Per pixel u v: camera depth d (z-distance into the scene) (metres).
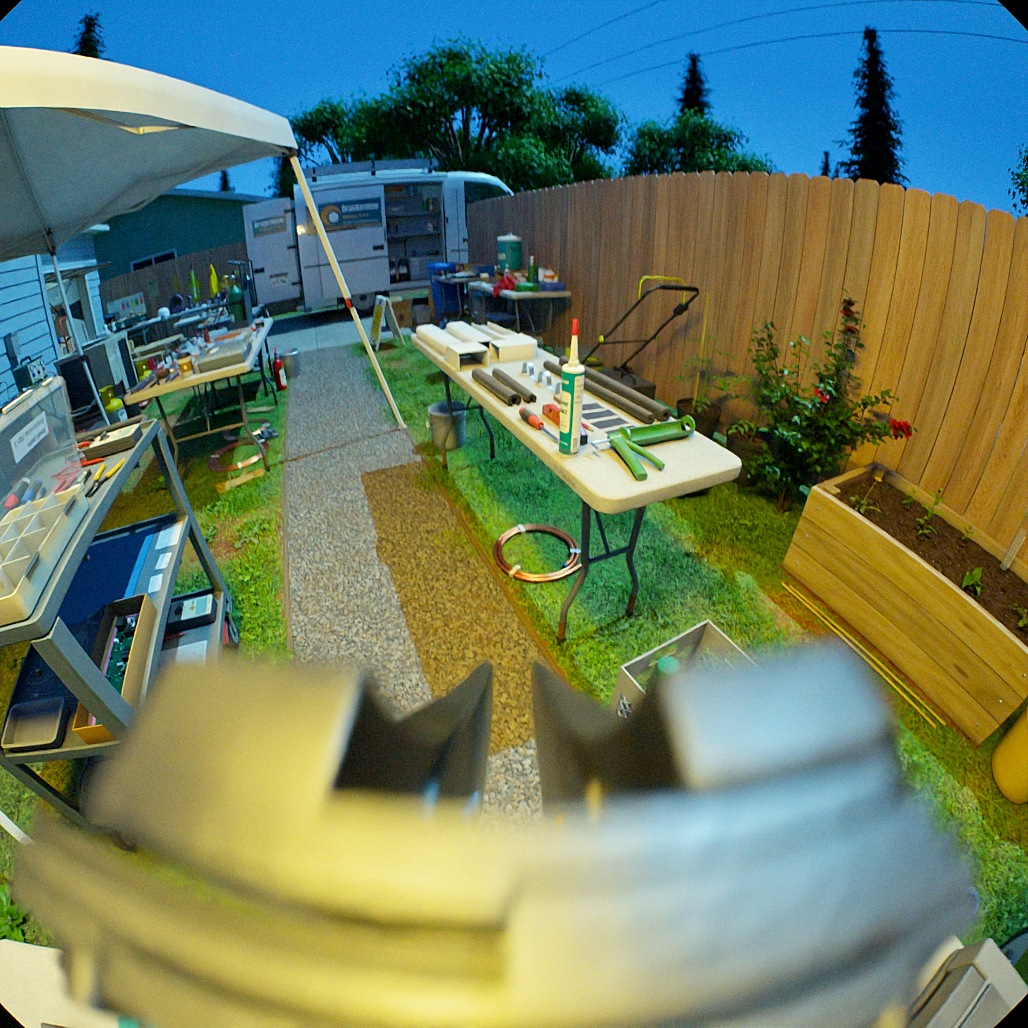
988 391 1.189
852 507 1.555
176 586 1.717
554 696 0.093
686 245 2.647
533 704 0.127
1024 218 0.731
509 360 1.766
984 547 1.278
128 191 1.796
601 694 1.350
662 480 0.978
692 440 1.157
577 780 0.056
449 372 1.730
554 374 1.622
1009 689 0.817
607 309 3.691
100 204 1.813
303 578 1.795
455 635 1.568
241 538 2.002
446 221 6.843
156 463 2.778
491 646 1.524
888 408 1.718
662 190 2.637
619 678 1.128
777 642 1.456
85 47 8.035
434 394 3.637
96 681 0.524
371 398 3.621
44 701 0.589
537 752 0.117
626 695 1.116
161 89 0.783
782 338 2.217
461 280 5.088
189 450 2.875
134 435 0.942
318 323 7.106
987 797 0.747
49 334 3.422
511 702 1.331
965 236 1.038
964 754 0.914
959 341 1.259
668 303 3.001
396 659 1.473
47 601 0.450
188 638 1.234
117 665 0.720
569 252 3.945
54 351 3.565
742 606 1.620
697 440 1.158
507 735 1.233
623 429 1.084
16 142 0.875
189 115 0.980
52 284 4.804
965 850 0.643
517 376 1.600
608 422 1.245
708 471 1.016
